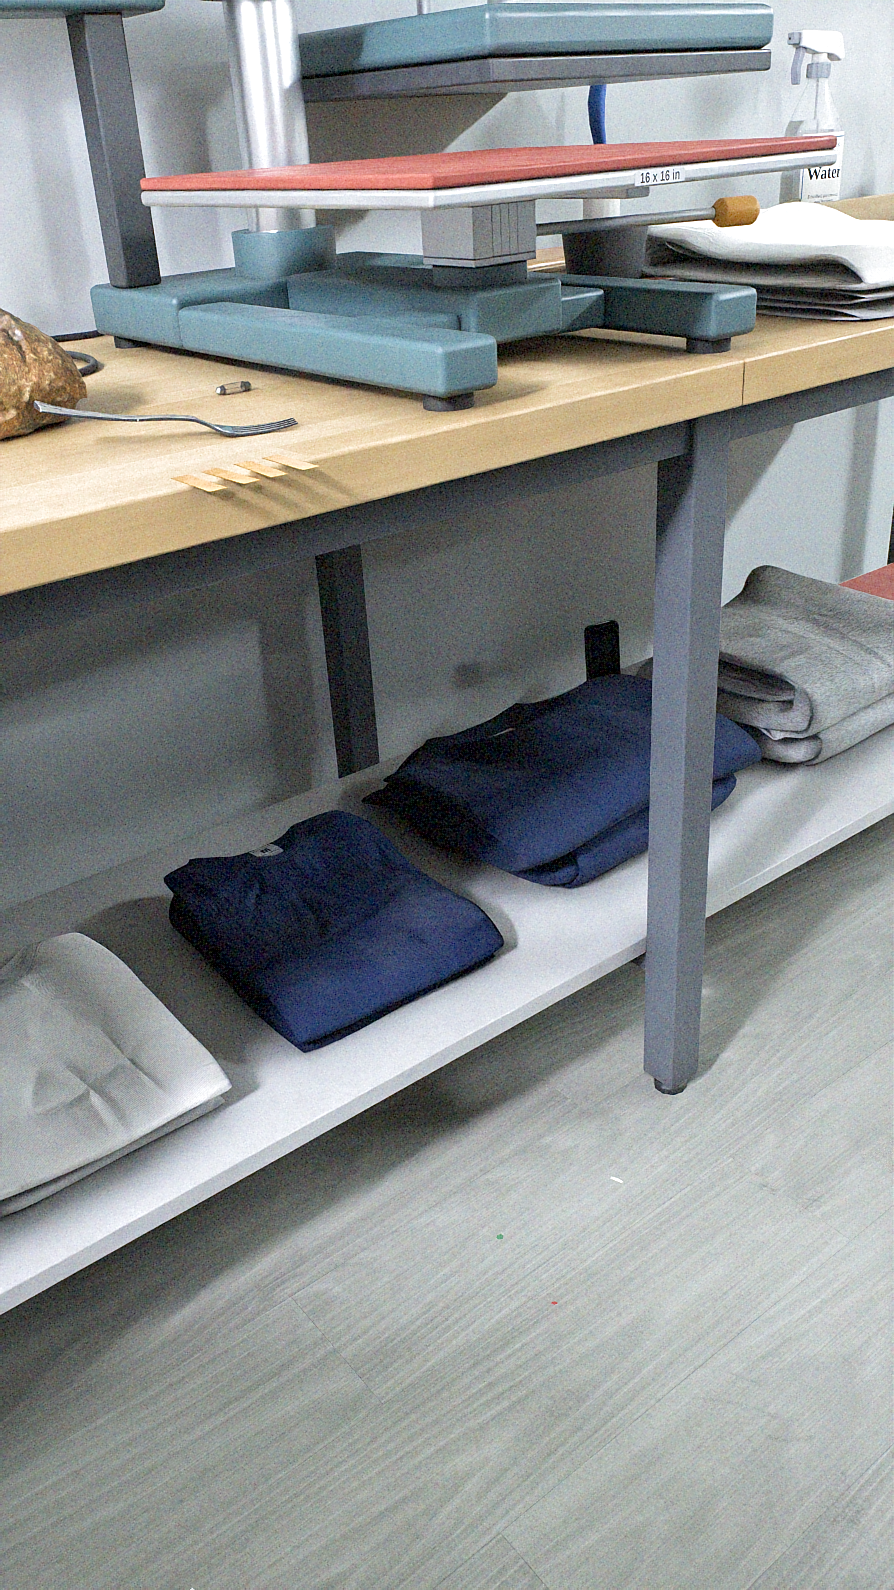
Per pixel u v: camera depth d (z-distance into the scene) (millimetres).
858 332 1117
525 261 1054
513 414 905
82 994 1238
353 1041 1234
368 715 1732
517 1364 1134
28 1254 1021
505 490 974
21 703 1517
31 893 1613
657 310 1078
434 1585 967
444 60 1181
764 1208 1277
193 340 1149
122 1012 1207
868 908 1735
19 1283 996
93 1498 1046
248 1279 1236
